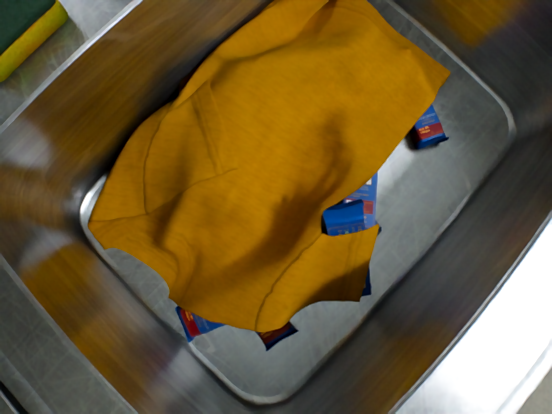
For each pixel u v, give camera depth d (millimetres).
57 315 272
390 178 455
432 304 333
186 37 386
